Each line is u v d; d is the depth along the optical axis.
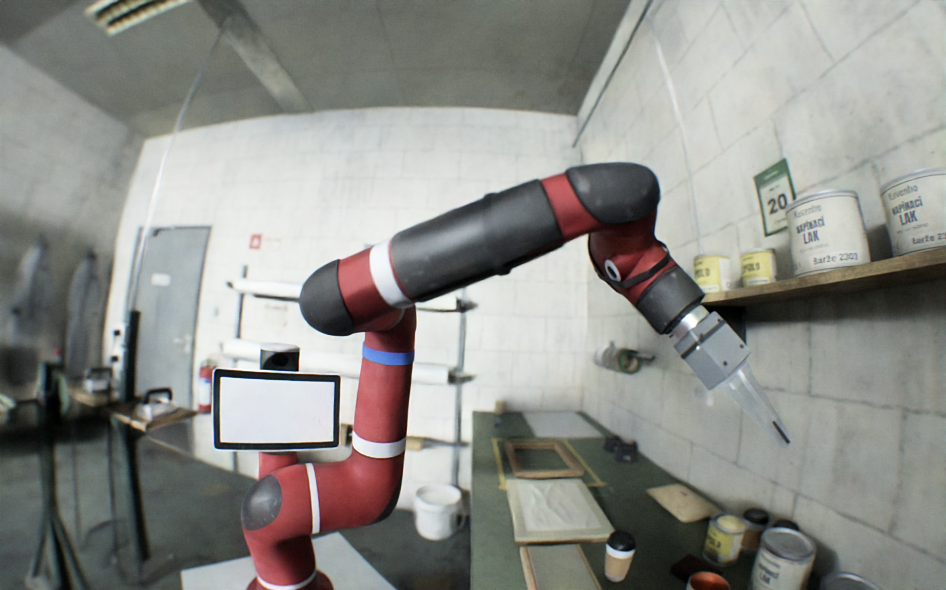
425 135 2.421
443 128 2.431
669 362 1.119
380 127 2.443
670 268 0.351
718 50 0.771
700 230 0.975
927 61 0.210
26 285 1.343
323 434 0.562
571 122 2.435
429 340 2.148
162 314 2.189
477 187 2.335
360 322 0.395
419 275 0.338
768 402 0.265
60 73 1.316
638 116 1.408
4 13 0.717
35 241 1.442
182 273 2.247
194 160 2.453
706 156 0.921
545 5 1.438
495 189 2.331
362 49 1.824
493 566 0.557
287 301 2.203
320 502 0.439
